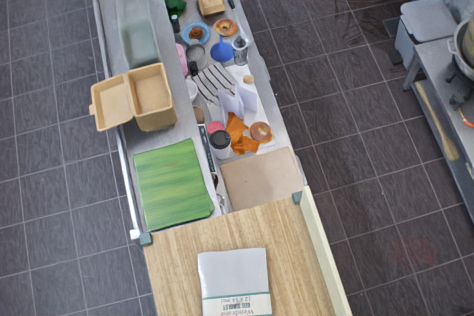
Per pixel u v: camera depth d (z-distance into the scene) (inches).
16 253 114.75
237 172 83.47
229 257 51.86
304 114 125.56
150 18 74.57
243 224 53.94
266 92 89.85
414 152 120.05
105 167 122.50
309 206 49.54
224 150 80.98
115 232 115.81
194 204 61.98
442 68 108.59
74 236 115.92
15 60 137.19
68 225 117.00
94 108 63.58
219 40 94.89
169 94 62.61
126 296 109.78
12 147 126.06
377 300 106.66
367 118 124.31
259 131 86.03
